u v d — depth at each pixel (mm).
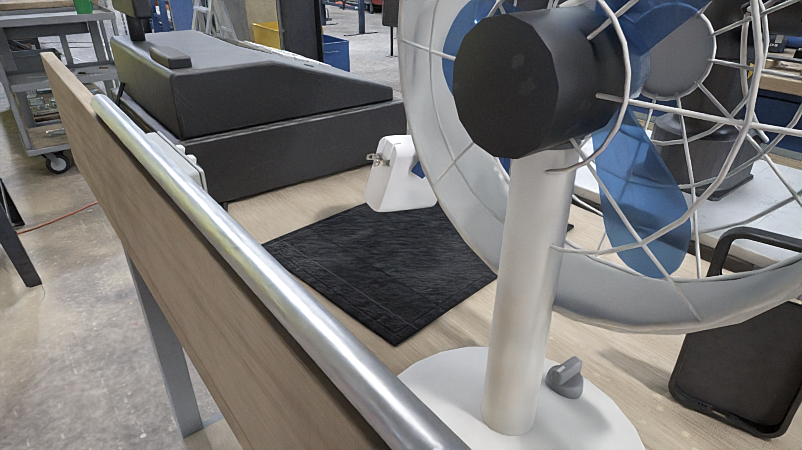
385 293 533
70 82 668
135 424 1491
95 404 1555
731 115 274
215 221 299
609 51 216
